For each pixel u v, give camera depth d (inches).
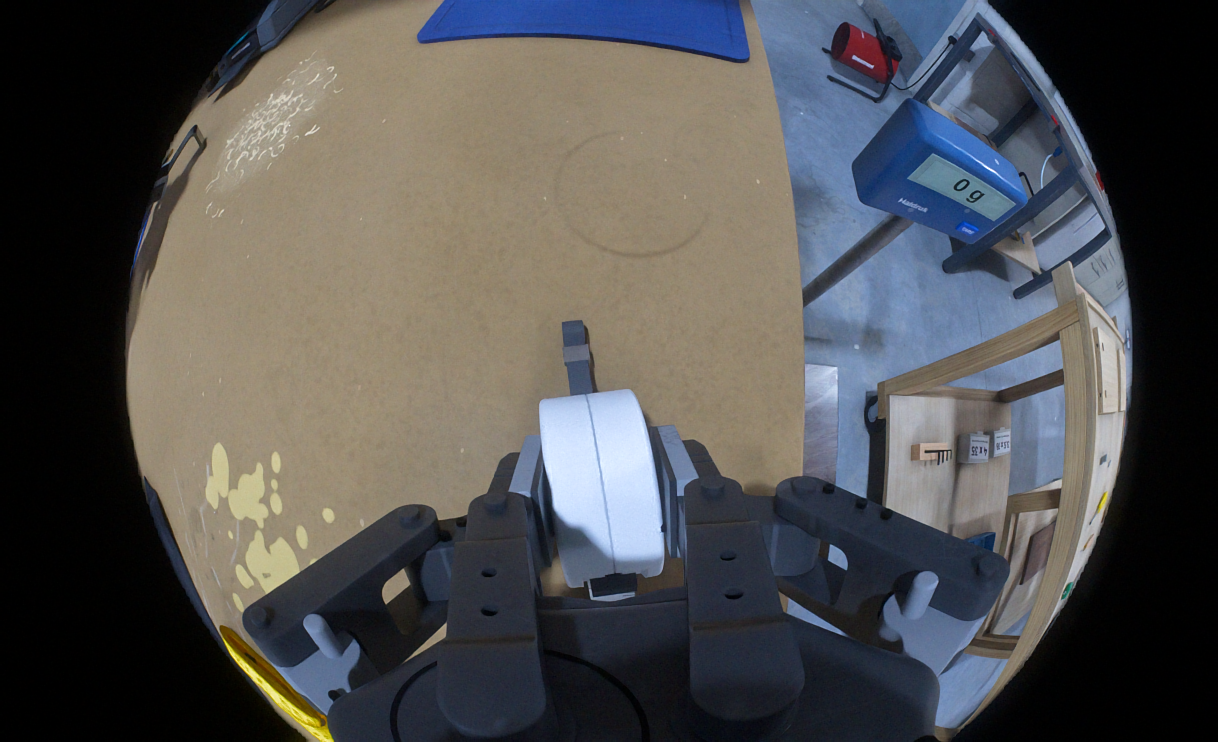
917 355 47.98
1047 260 52.14
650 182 7.98
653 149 8.18
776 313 7.65
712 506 3.41
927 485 37.01
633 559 4.47
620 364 7.14
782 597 6.52
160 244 6.27
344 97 7.89
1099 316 15.07
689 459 4.35
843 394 45.54
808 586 3.27
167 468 5.14
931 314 49.73
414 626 2.89
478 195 7.56
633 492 4.41
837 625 2.86
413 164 7.59
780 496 3.43
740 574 2.30
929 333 49.00
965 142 13.06
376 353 6.72
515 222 7.50
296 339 6.56
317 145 7.51
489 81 8.26
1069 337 16.07
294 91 7.88
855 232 50.81
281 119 7.62
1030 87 22.87
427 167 7.60
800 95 56.08
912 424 38.27
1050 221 43.02
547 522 4.23
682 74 8.84
